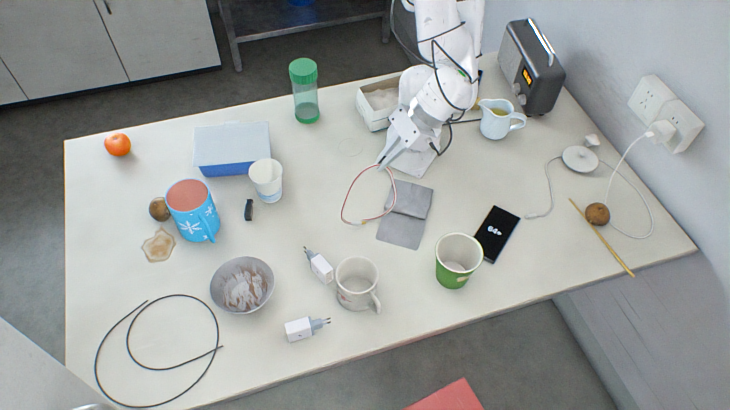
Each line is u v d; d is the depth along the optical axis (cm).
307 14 266.6
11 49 221.7
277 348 108.7
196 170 136.1
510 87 156.7
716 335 127.8
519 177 136.5
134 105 254.6
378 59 278.0
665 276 138.7
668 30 119.0
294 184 133.9
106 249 121.9
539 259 122.1
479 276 119.3
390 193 131.3
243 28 258.9
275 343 109.3
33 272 201.1
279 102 151.4
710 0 107.9
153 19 230.3
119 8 222.1
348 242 124.0
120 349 108.1
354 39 287.5
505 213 128.3
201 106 255.1
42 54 227.3
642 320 151.8
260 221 127.1
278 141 142.5
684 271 132.1
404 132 103.4
